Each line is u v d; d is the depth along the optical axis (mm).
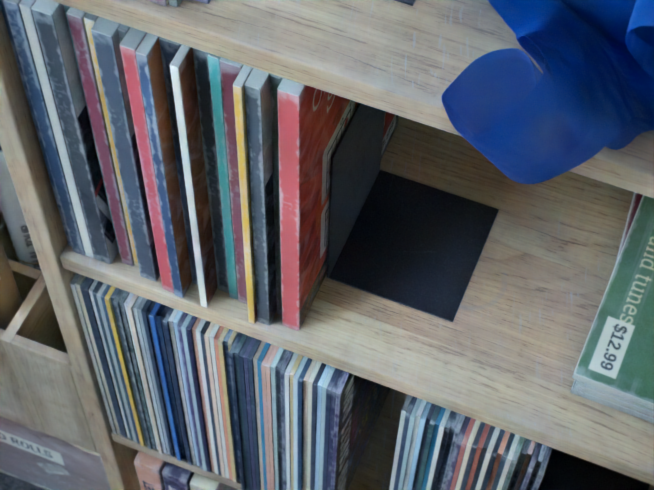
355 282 1097
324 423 1160
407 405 1094
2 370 1525
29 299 1475
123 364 1245
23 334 1474
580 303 1093
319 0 796
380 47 778
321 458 1227
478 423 1087
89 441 1611
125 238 1067
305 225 959
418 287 1096
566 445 1032
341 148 973
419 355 1065
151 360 1214
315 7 794
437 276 1102
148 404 1301
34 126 980
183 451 1381
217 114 880
